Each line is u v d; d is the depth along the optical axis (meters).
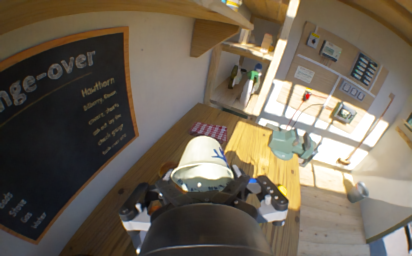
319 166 1.854
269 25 1.290
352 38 0.993
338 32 1.035
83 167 0.232
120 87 0.283
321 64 1.282
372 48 0.924
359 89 1.193
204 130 0.628
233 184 0.127
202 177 0.204
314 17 1.060
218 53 0.730
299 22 1.156
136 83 0.340
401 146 0.925
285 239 0.325
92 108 0.227
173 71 0.487
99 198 0.303
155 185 0.139
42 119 0.123
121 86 0.285
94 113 0.235
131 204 0.097
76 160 0.210
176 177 0.171
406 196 0.609
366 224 1.001
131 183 0.385
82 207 0.238
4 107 0.052
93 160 0.260
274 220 0.098
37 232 0.086
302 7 1.048
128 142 0.378
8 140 0.062
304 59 1.343
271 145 0.611
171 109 0.584
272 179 0.509
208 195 0.119
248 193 0.147
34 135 0.111
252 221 0.067
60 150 0.168
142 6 0.156
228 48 0.734
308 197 1.403
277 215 0.096
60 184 0.170
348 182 1.649
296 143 0.544
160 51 0.374
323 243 0.931
